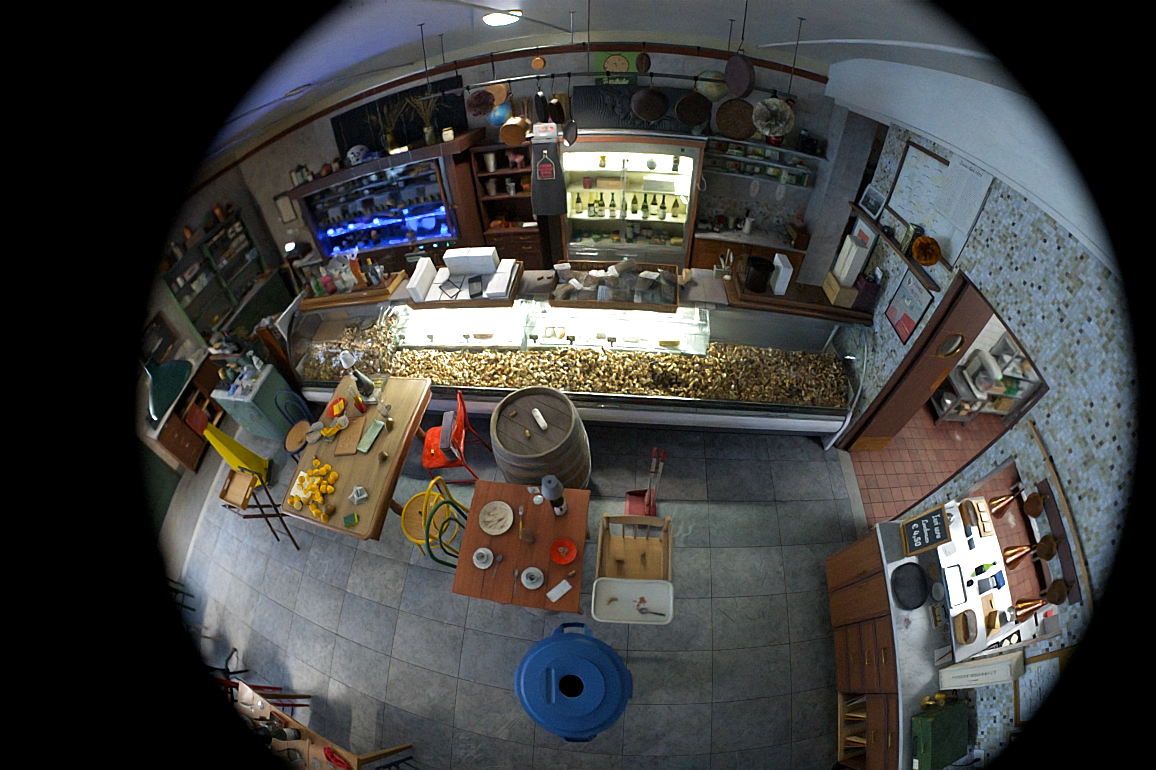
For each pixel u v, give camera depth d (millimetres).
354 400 2257
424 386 2534
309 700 1463
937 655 1290
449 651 2024
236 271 3155
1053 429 948
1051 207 729
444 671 1923
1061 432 895
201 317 2523
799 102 2759
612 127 3025
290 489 1881
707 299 2622
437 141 2795
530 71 2634
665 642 2204
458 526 2376
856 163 2911
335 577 2193
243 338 2334
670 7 1561
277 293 3944
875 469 3096
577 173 3620
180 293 2109
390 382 2547
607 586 1761
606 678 1482
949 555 1571
